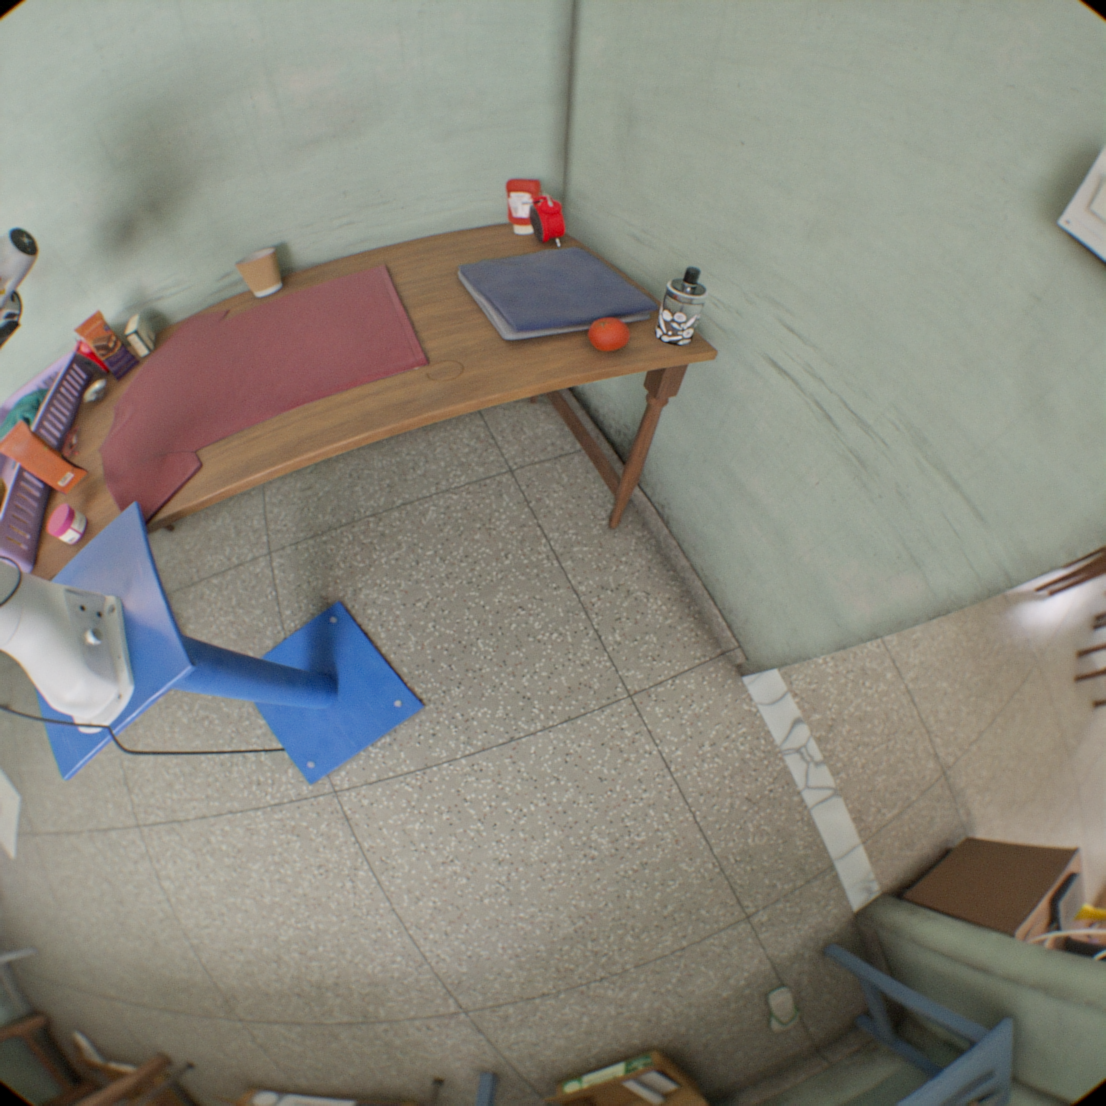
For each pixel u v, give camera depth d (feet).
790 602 2.832
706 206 1.794
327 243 2.642
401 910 2.784
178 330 2.387
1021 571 1.125
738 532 3.159
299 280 2.617
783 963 2.430
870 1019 1.671
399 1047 1.870
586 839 3.213
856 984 2.114
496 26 1.199
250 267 2.215
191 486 1.707
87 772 2.910
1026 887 1.406
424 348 2.123
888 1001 1.827
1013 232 0.590
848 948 2.410
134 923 2.067
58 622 0.978
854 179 0.986
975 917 1.542
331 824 3.140
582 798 3.394
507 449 5.042
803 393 1.990
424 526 4.559
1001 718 3.528
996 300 0.812
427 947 2.603
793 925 2.660
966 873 2.176
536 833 3.232
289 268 2.692
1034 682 3.707
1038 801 2.875
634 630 4.117
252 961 2.213
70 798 2.677
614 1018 2.214
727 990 2.323
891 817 3.136
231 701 3.595
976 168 0.533
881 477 1.739
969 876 2.104
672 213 2.058
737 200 1.589
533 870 3.061
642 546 4.520
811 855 3.034
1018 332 0.799
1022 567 1.118
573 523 4.619
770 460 2.493
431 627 4.075
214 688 2.052
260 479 1.770
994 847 2.219
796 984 2.258
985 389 1.041
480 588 4.269
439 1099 1.435
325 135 1.720
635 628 4.126
